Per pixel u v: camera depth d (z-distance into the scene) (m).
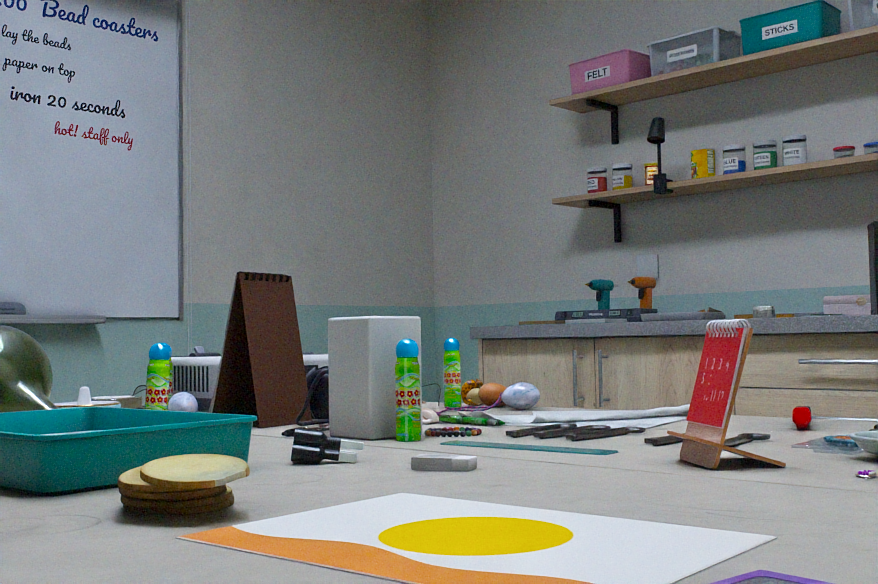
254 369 1.398
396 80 4.148
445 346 1.728
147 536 0.620
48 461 0.788
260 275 1.444
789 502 0.701
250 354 1.398
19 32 2.992
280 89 3.708
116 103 3.209
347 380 1.217
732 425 1.299
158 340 3.292
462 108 4.158
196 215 3.420
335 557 0.544
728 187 3.232
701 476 0.843
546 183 3.836
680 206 3.424
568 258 3.754
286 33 3.742
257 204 3.607
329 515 0.675
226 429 0.918
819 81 3.091
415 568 0.514
